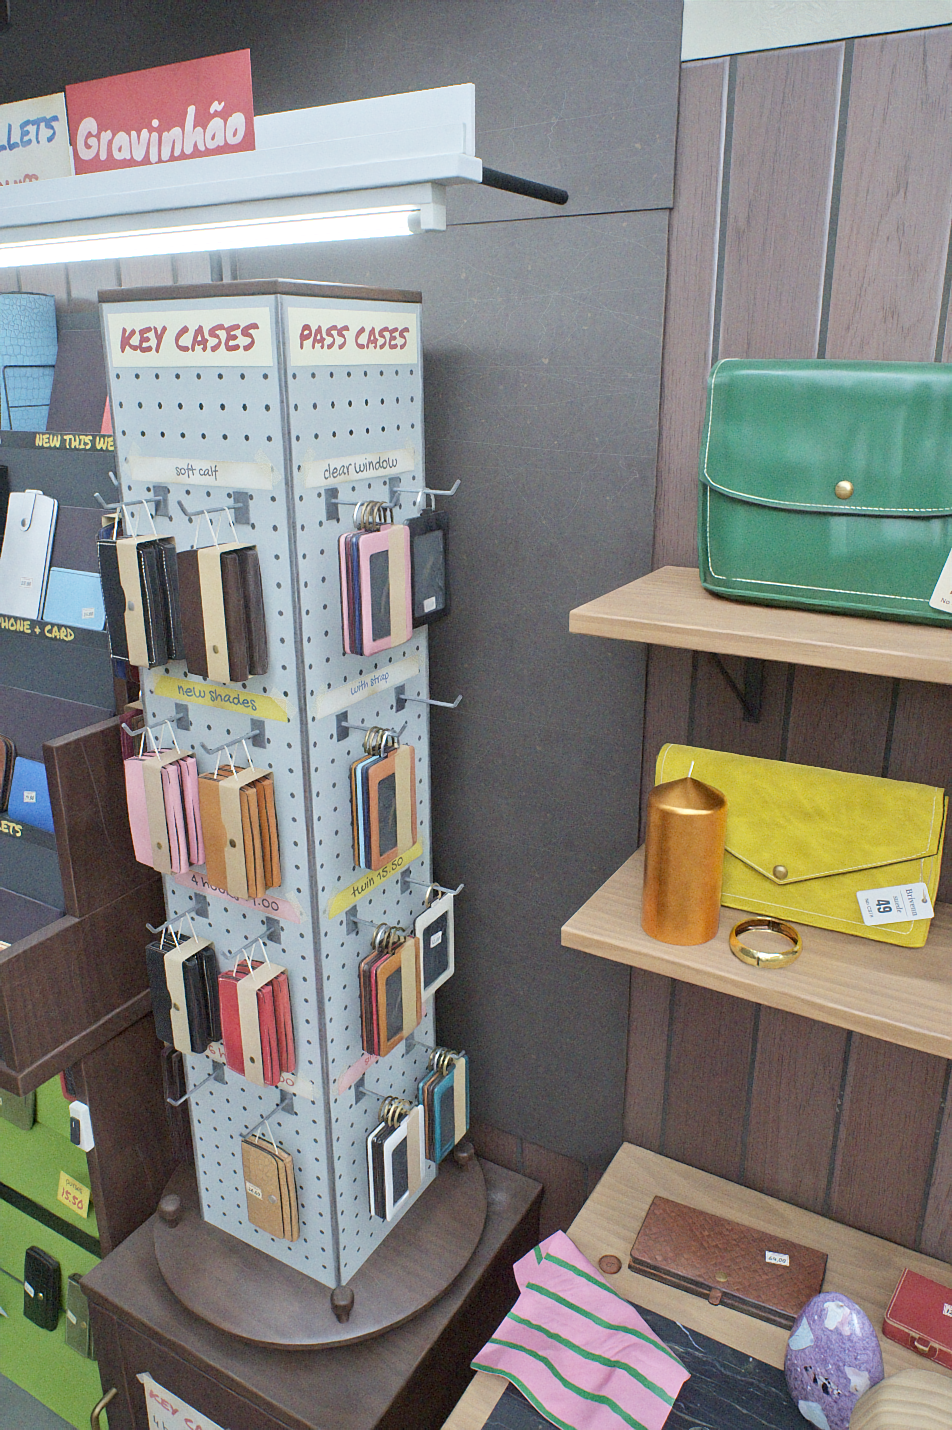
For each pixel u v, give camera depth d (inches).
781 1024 44.87
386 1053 41.51
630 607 34.68
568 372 41.34
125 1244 50.90
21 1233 63.21
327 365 35.28
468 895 51.60
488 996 52.80
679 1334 40.64
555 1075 52.00
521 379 42.45
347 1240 45.83
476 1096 55.23
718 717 42.41
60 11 49.07
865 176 34.34
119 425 37.85
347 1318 44.47
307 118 35.54
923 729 38.36
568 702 45.59
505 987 52.05
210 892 42.59
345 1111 43.96
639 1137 50.59
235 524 36.31
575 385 41.34
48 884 47.42
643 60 36.57
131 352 36.52
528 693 46.51
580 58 37.64
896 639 30.61
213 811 37.63
